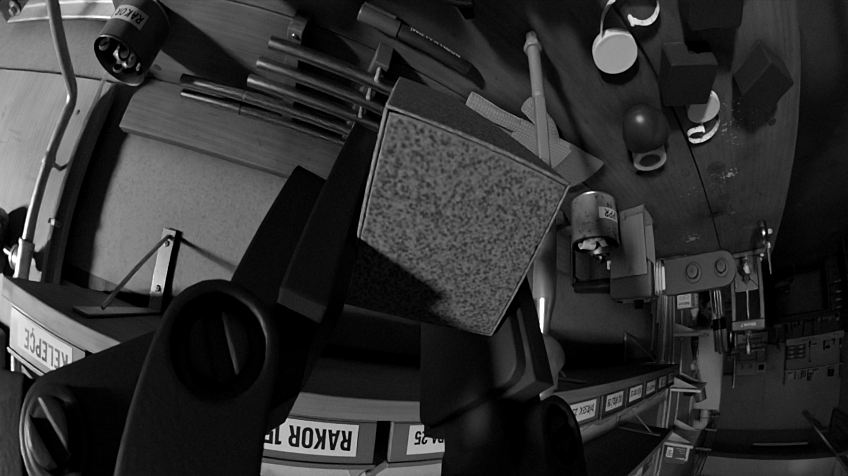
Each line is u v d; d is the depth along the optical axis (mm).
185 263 321
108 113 243
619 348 856
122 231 270
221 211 358
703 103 185
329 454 204
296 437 195
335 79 327
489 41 249
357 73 265
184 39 236
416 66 298
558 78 270
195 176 341
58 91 163
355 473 250
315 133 375
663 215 477
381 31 256
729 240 473
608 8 169
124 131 269
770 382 2175
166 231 305
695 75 163
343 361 385
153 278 287
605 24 190
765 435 1815
